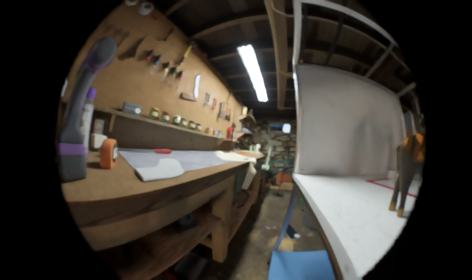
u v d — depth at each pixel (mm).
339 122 499
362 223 65
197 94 970
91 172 63
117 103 316
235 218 900
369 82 363
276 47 756
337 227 89
